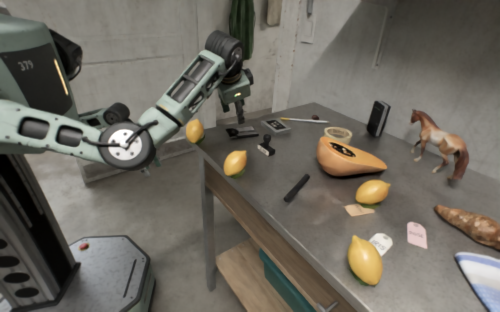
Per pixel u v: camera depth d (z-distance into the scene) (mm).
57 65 769
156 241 1682
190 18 2011
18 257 944
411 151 924
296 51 1328
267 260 1173
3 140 509
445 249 591
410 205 705
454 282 527
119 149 541
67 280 1153
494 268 539
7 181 859
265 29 3022
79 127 533
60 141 536
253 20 2798
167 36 1970
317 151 784
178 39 2027
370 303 480
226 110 889
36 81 683
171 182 2171
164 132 573
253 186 735
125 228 1757
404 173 827
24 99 659
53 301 1087
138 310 1139
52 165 2285
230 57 622
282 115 1154
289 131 1016
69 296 1115
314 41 1226
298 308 1111
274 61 3301
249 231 844
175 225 1796
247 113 3419
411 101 964
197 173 2289
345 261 550
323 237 599
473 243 611
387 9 912
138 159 549
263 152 881
